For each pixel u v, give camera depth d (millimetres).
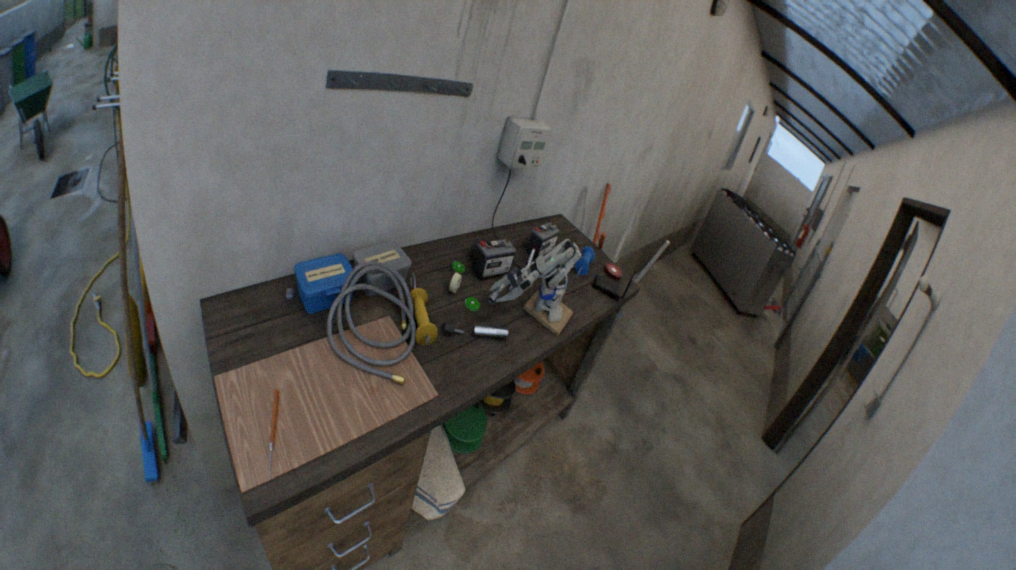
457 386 1007
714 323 3871
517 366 1136
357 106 967
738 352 3602
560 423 2196
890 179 1964
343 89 911
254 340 863
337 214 1099
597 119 1853
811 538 1080
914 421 714
